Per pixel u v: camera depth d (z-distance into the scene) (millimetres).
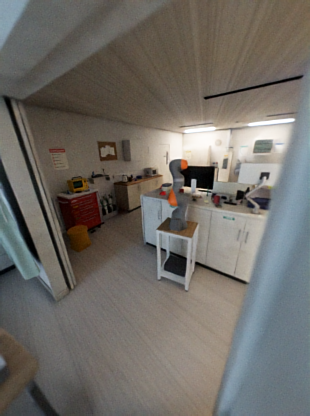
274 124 5505
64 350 1381
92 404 1079
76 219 2972
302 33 1139
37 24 524
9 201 1665
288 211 237
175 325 1550
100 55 1320
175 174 1678
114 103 2626
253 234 1701
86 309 1737
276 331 252
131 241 3028
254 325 338
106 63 1442
